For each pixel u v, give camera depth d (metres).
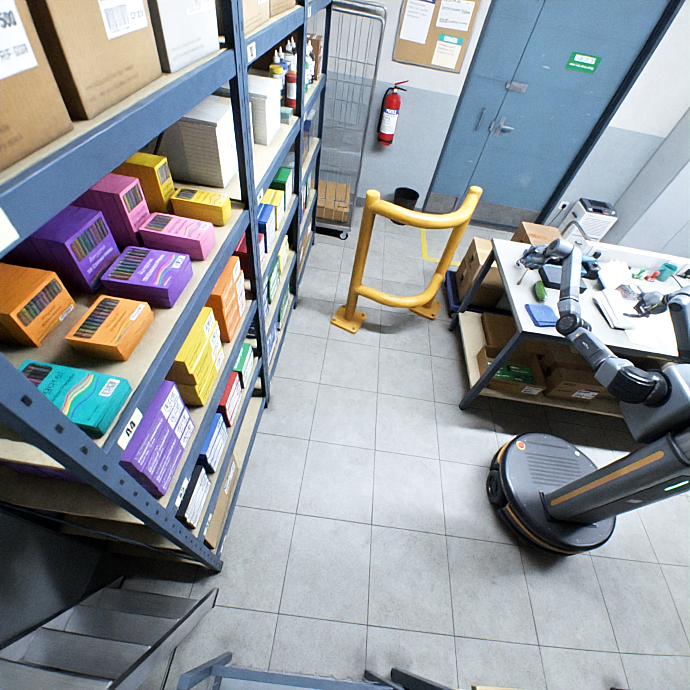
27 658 0.902
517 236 2.611
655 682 1.502
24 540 1.032
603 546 1.869
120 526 1.169
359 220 3.713
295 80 1.671
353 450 2.023
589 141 3.287
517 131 3.313
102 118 0.462
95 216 0.741
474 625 1.564
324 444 2.021
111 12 0.459
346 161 3.573
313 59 2.005
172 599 1.327
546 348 2.421
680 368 1.169
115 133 0.464
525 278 1.948
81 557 1.327
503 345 2.381
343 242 3.402
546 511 1.686
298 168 1.906
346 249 3.332
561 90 3.040
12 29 0.329
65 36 0.393
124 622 1.126
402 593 1.605
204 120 1.013
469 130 3.344
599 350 1.322
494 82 3.044
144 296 0.768
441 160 3.475
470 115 3.249
